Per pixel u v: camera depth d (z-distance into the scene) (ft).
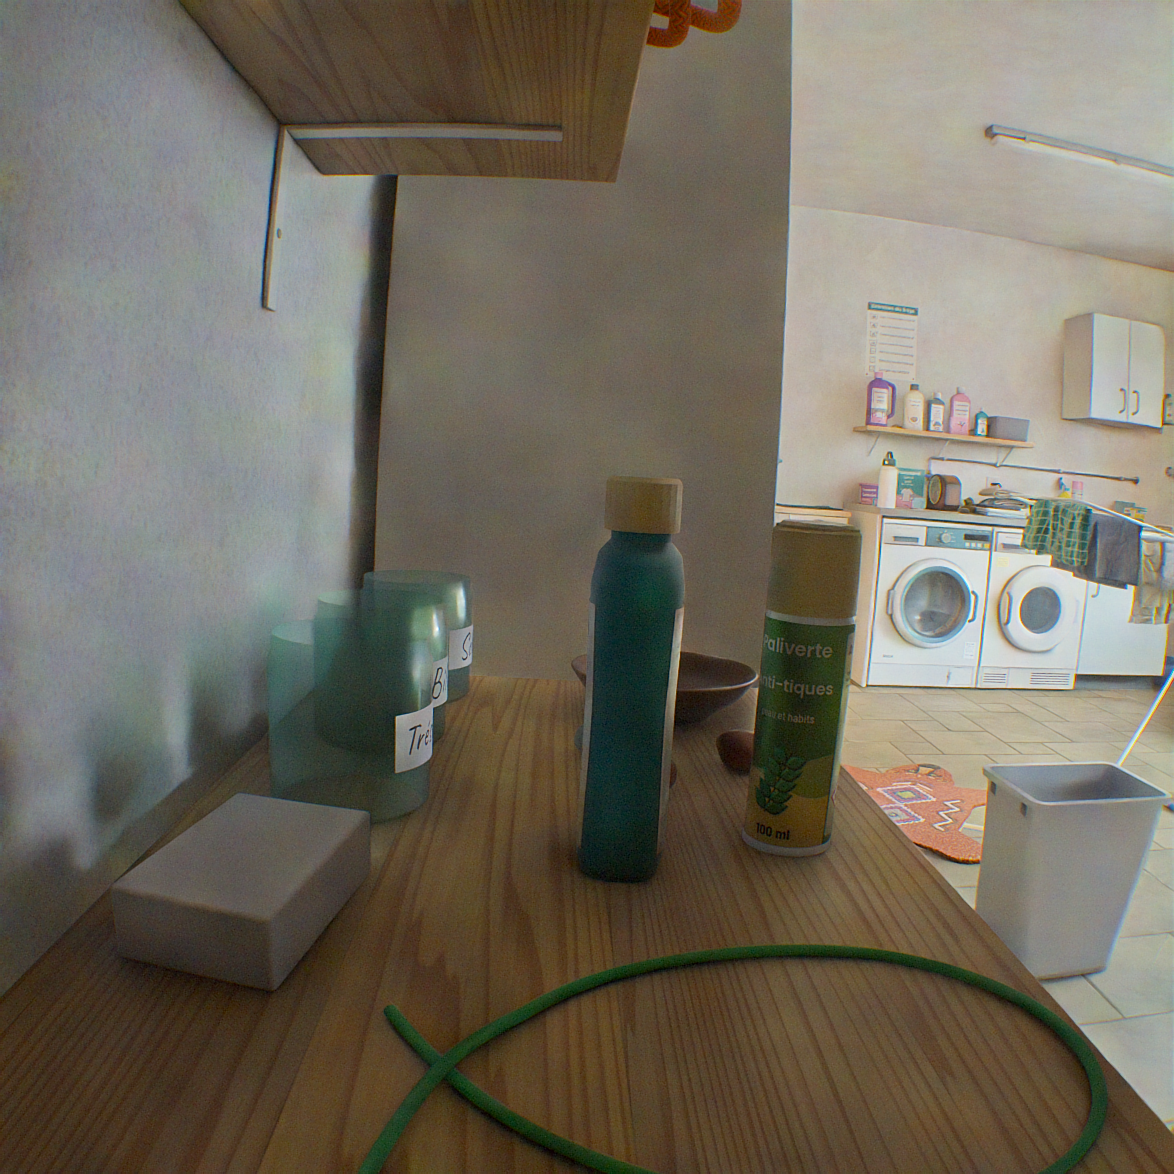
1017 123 10.500
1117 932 5.745
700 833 1.429
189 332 1.433
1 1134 0.596
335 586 2.669
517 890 1.197
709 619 2.964
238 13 1.210
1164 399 16.187
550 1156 0.682
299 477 2.207
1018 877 5.681
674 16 1.257
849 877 1.272
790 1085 0.789
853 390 16.292
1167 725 12.898
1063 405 16.357
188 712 1.544
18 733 0.973
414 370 2.830
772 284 2.823
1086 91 9.092
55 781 1.064
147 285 1.247
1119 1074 0.764
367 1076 0.771
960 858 7.868
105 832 1.207
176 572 1.468
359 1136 0.685
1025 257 16.010
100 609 1.192
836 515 15.192
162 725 1.426
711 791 1.628
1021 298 16.120
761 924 1.126
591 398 2.858
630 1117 0.740
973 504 15.105
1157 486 16.695
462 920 1.101
